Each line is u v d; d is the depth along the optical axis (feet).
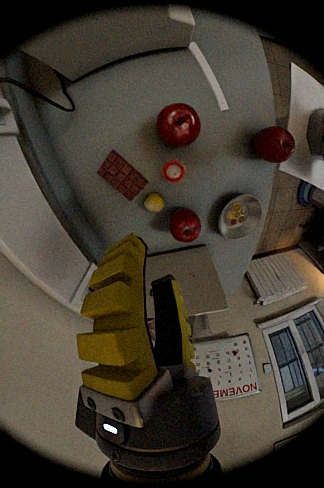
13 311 0.341
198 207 0.932
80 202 0.953
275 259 4.031
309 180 0.620
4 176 0.277
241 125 0.481
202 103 0.439
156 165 0.749
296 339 1.810
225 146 0.603
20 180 0.364
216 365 2.359
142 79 0.358
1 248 0.324
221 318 3.532
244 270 1.428
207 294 0.745
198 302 0.725
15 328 0.315
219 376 2.063
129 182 0.809
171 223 0.819
